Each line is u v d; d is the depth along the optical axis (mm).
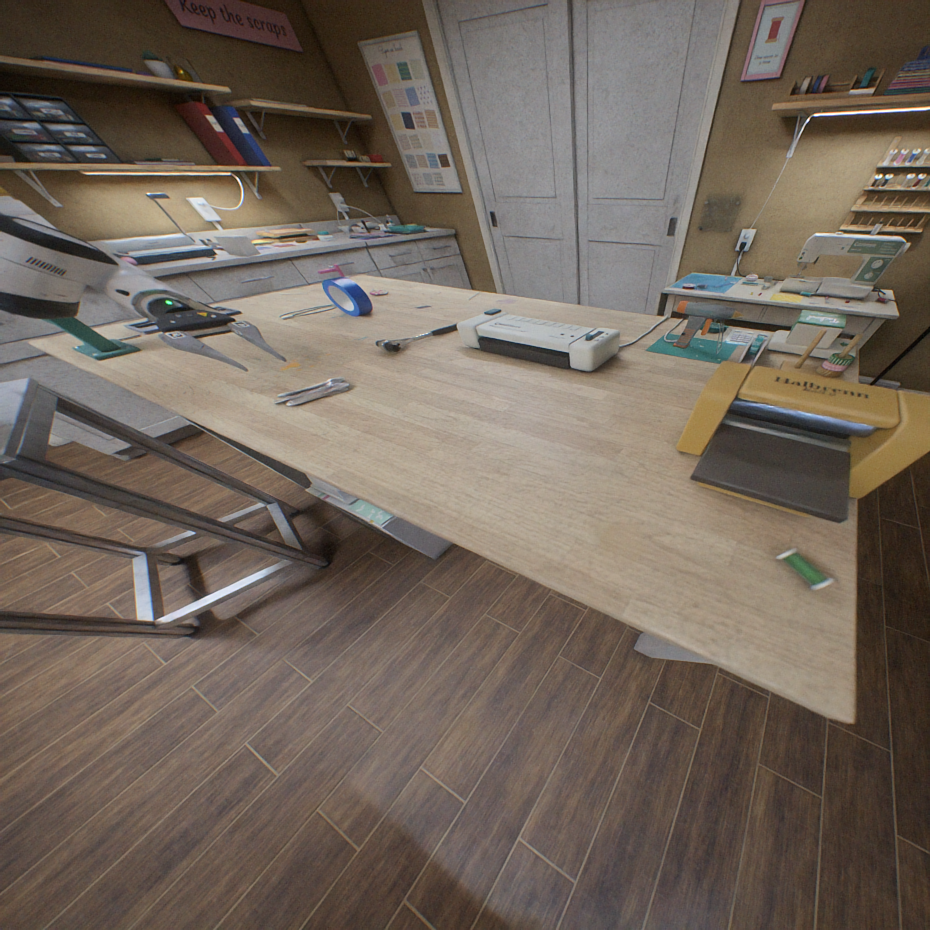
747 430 423
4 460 534
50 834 713
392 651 986
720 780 773
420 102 1863
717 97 1385
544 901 645
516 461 459
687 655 529
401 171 2254
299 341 797
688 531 368
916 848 695
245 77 1692
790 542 357
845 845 698
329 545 1270
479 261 2591
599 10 1372
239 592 1023
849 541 357
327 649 990
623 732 841
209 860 685
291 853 692
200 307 608
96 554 1242
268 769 790
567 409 561
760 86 1321
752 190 1584
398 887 658
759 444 401
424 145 2044
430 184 2235
